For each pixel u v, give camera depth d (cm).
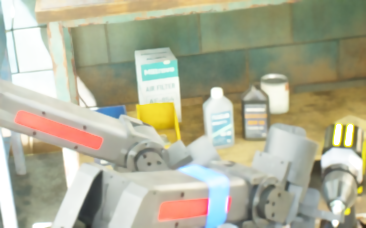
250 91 290.2
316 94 327.1
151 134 105.2
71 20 257.7
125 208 68.8
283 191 87.4
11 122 98.9
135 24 328.2
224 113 287.8
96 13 252.1
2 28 302.5
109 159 103.2
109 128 102.2
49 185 319.5
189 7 257.0
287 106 315.6
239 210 83.5
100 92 337.8
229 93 339.4
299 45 332.5
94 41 330.3
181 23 328.4
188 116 321.0
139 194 68.7
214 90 287.6
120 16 257.6
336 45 333.4
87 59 332.9
